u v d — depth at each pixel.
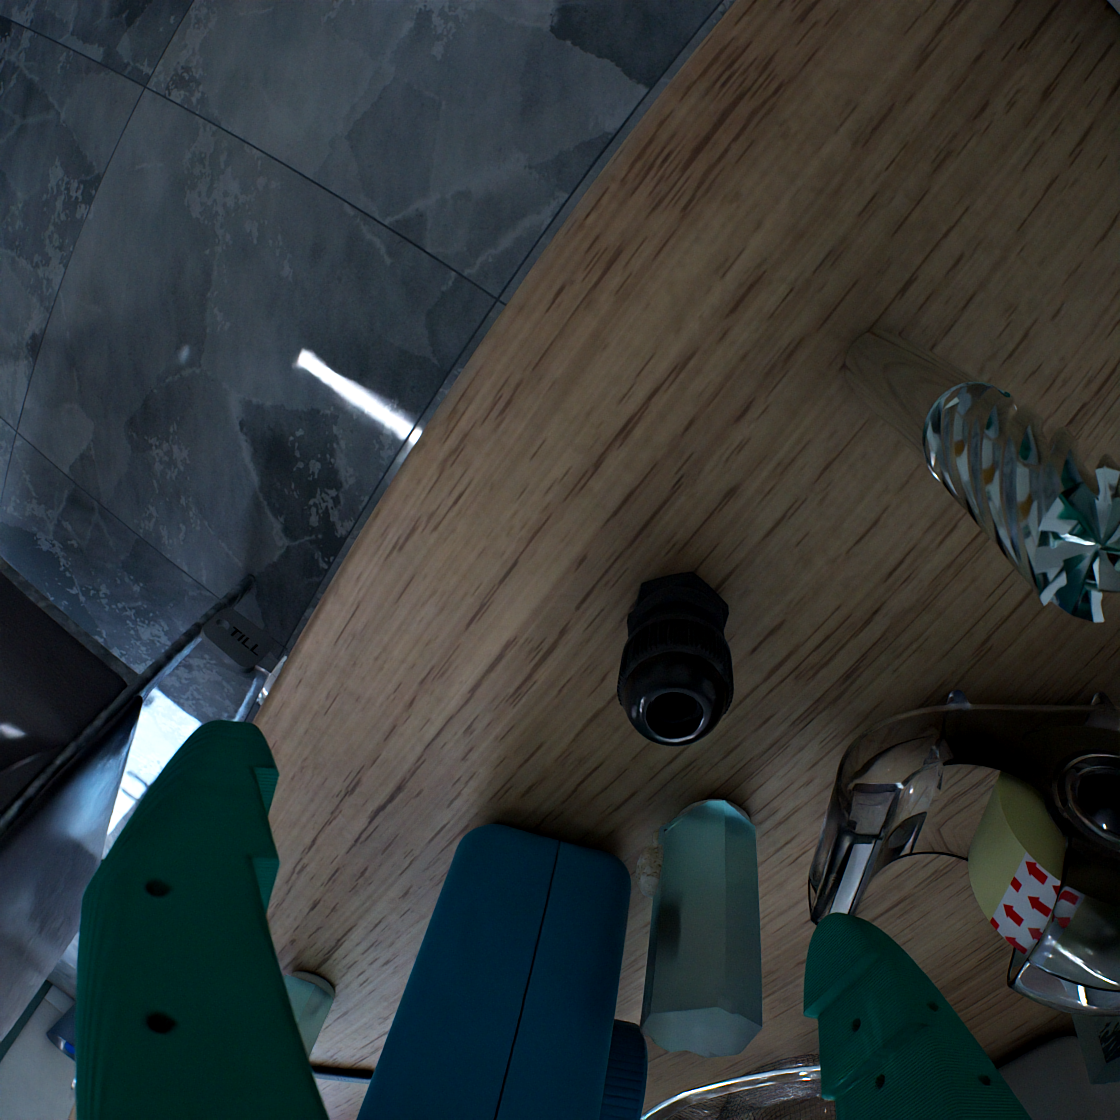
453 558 0.155
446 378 0.898
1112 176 0.100
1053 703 0.145
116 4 0.728
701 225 0.121
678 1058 0.221
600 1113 0.125
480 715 0.170
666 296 0.127
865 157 0.110
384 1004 0.232
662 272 0.126
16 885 0.607
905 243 0.115
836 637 0.148
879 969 0.062
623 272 0.127
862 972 0.064
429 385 0.905
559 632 0.158
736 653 0.153
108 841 1.440
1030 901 0.104
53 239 0.891
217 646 0.266
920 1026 0.053
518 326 0.134
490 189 0.797
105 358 0.958
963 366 0.122
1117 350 0.113
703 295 0.126
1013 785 0.122
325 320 0.890
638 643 0.124
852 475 0.134
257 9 0.726
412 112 0.769
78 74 0.778
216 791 0.050
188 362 0.941
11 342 0.971
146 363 0.951
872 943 0.064
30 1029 1.788
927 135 0.106
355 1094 0.276
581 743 0.169
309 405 0.940
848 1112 0.055
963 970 0.186
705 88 0.110
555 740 0.169
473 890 0.153
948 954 0.183
